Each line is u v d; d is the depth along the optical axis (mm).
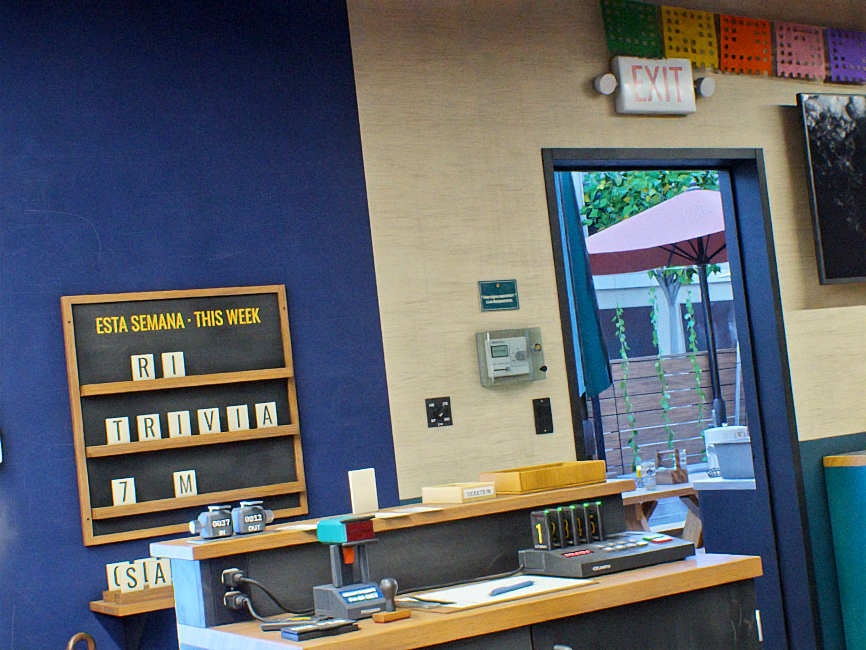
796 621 5224
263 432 4078
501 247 4635
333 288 4306
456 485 2948
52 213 3891
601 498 2951
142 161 4038
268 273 4202
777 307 5224
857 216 5344
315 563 2606
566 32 4864
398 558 2695
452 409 4476
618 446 12343
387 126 4462
